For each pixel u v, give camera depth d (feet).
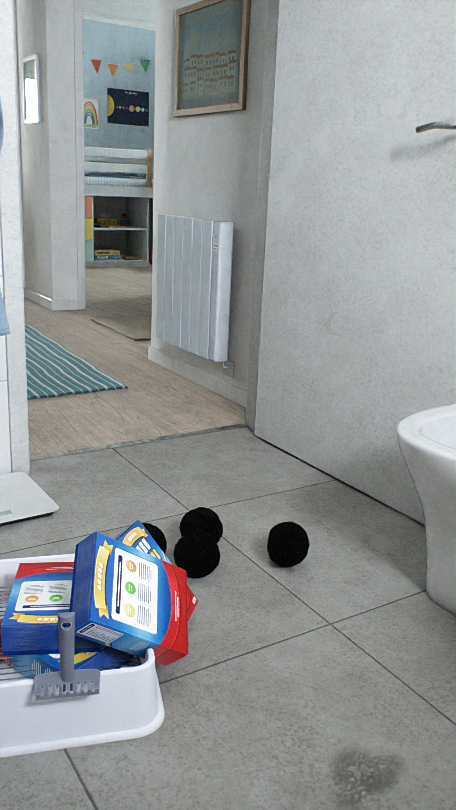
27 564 4.600
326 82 6.838
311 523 6.451
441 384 6.106
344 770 3.723
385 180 6.361
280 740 3.909
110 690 3.810
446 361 6.031
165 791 3.549
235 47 8.934
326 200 7.035
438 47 5.723
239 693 4.255
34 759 3.707
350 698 4.256
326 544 6.083
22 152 16.635
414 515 6.550
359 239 6.719
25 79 15.760
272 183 7.717
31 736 3.754
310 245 7.316
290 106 7.319
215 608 5.095
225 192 9.568
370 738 3.953
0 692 3.659
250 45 8.726
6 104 6.169
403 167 6.171
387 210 6.383
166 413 9.318
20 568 4.549
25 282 17.593
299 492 7.094
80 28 14.745
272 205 7.763
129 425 8.800
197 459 7.819
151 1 22.677
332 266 7.076
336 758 3.803
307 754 3.821
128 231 25.886
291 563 5.573
